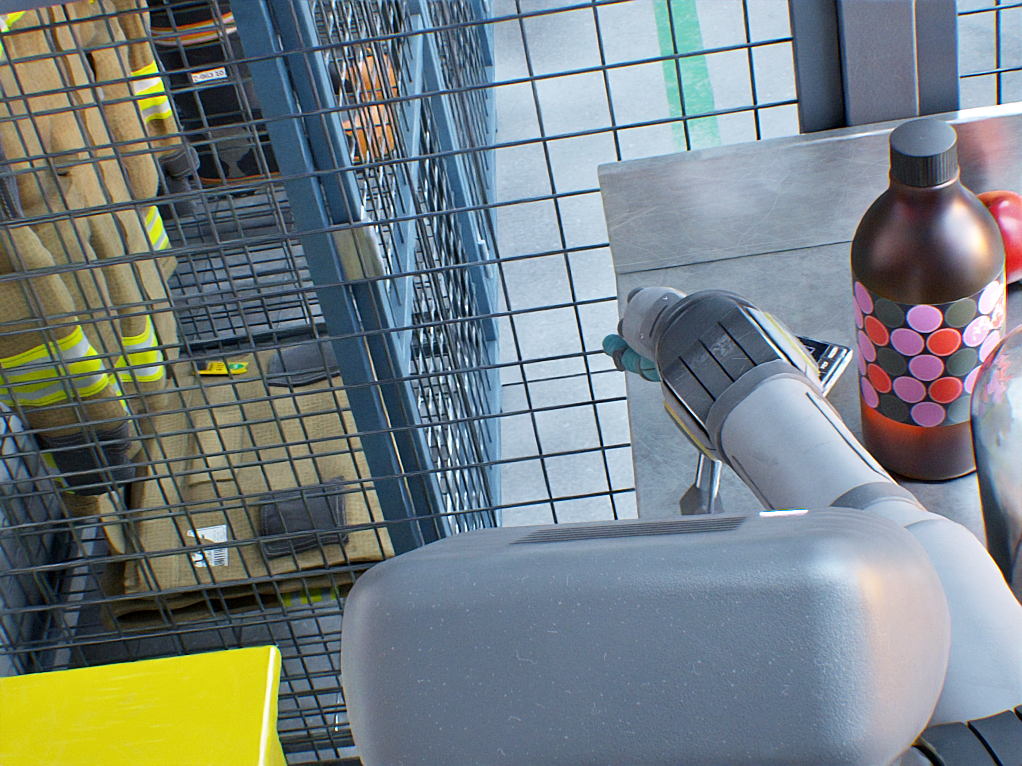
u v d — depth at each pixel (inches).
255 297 55.93
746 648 15.53
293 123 59.65
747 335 35.68
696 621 15.61
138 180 83.39
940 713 26.61
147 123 88.26
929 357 42.66
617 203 52.02
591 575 15.86
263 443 90.40
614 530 18.20
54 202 70.74
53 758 60.23
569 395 104.60
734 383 34.65
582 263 113.49
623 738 15.71
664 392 36.51
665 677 15.65
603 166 51.62
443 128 92.46
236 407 92.16
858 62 49.87
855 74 50.11
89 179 75.55
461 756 15.96
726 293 39.61
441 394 79.67
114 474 75.21
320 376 92.73
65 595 93.16
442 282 85.98
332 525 84.37
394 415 68.48
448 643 15.98
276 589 64.26
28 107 51.73
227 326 115.01
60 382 71.48
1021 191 51.83
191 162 52.96
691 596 15.62
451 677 15.98
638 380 50.09
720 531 17.16
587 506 97.75
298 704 78.77
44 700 62.23
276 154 60.41
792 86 124.03
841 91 50.92
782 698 15.48
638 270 53.53
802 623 15.45
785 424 32.86
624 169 51.36
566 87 128.80
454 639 15.98
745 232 52.68
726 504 46.04
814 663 15.44
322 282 63.76
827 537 15.81
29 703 62.25
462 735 15.96
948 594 27.64
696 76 126.94
